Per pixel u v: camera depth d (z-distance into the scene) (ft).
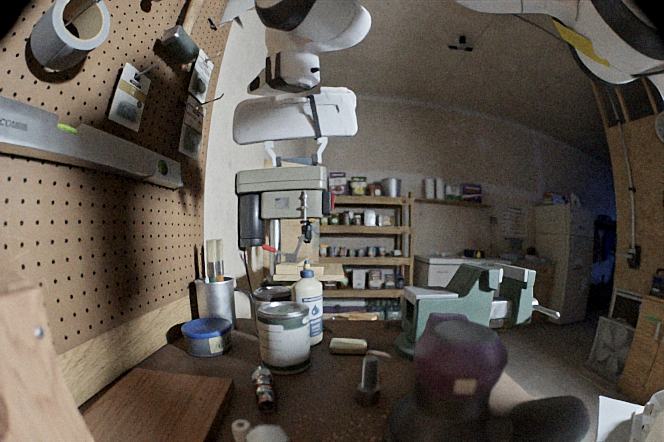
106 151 0.751
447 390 0.564
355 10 0.671
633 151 2.861
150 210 1.285
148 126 1.095
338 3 0.596
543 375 5.146
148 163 1.097
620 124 2.932
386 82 8.232
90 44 0.314
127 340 1.084
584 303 8.166
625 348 3.441
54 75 0.307
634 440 0.392
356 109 9.628
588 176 9.584
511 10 0.382
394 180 8.956
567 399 0.502
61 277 0.637
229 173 2.720
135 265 1.177
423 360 0.626
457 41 4.799
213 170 2.301
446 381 0.561
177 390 0.899
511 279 1.450
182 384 0.953
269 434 0.574
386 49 6.026
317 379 1.212
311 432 0.818
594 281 10.628
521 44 3.873
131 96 0.788
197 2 0.846
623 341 3.500
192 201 1.807
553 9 0.252
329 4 0.578
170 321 1.552
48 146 0.409
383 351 1.531
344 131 1.190
